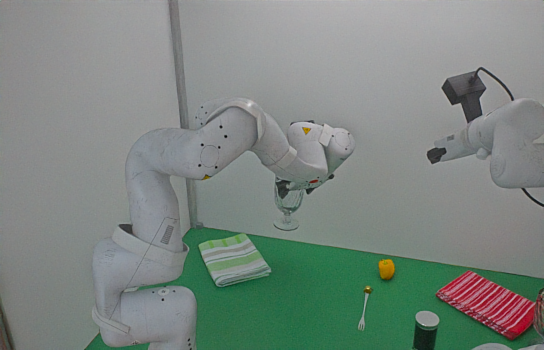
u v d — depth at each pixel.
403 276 1.550
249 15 1.474
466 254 1.572
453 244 1.571
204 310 1.427
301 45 1.464
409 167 1.515
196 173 0.873
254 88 1.559
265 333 1.343
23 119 1.026
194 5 1.510
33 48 1.031
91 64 1.207
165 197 0.908
